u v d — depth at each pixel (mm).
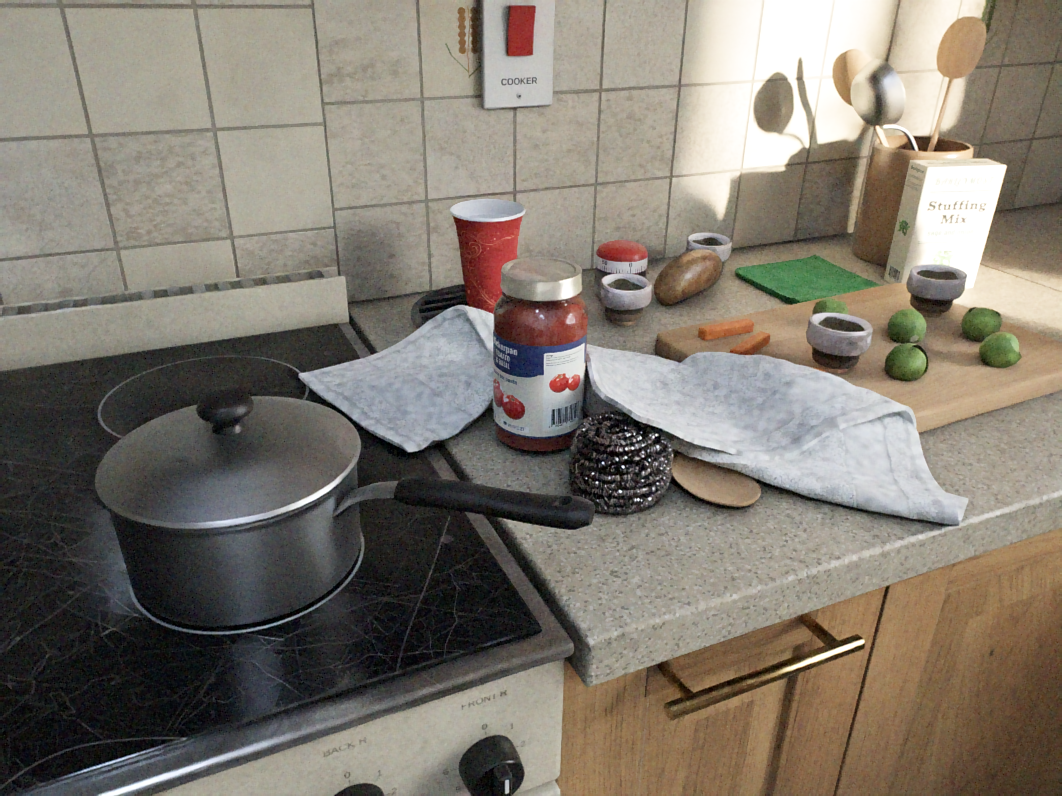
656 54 1040
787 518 638
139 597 536
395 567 579
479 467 695
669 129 1092
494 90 964
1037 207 1440
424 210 1002
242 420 541
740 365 785
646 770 685
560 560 590
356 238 982
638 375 805
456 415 740
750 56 1096
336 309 956
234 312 910
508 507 499
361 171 952
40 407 772
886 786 854
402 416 746
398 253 1011
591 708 609
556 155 1041
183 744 453
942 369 821
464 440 733
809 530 625
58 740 452
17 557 584
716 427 734
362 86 914
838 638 704
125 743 450
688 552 600
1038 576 809
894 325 871
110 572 571
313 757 485
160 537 490
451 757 534
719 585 569
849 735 785
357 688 488
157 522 482
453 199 1012
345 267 991
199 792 461
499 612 541
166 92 842
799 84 1144
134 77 826
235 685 485
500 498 503
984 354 827
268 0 845
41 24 780
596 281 1039
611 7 991
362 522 624
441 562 584
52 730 457
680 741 678
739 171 1165
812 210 1247
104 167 848
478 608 544
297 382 824
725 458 668
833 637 645
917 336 865
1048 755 990
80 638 517
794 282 1079
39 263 860
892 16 1160
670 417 744
